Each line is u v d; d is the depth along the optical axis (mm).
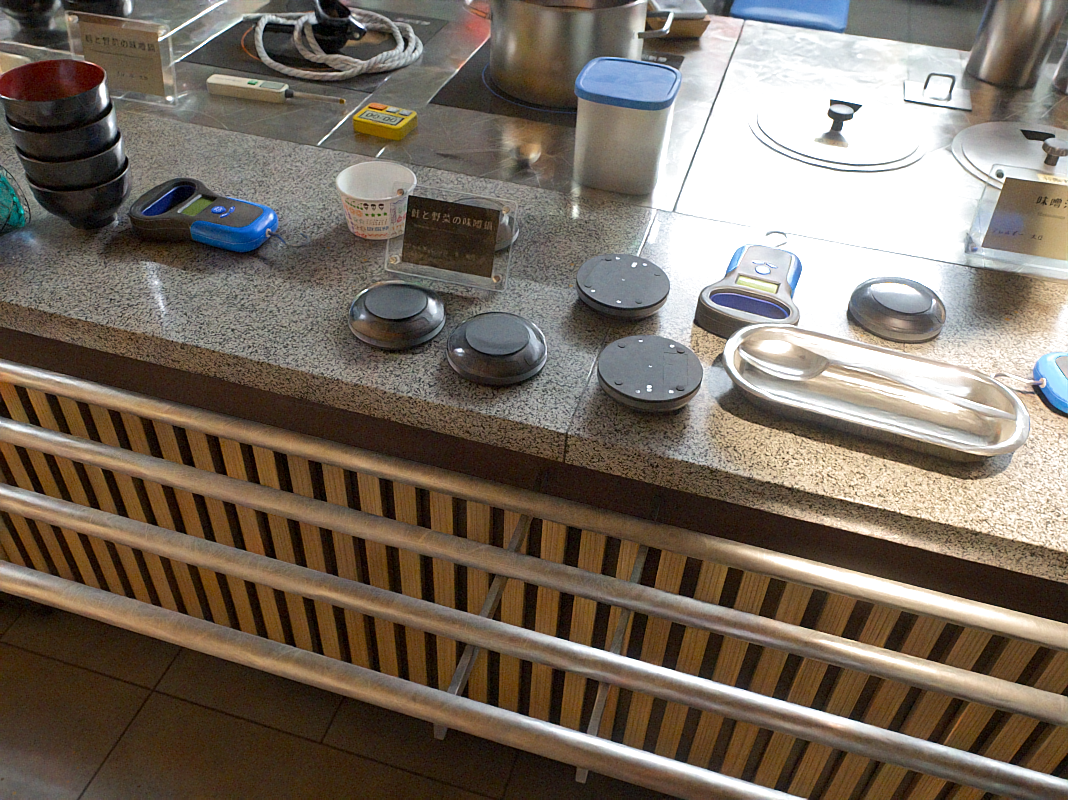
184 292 1042
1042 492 862
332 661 771
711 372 973
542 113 1420
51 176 1051
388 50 1580
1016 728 1036
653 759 717
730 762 1246
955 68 1621
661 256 1135
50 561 1463
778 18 2615
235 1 1725
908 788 1186
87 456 940
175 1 1713
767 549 880
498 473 1012
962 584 917
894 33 3945
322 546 1207
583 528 907
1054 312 1080
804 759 1192
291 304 1033
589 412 919
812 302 1075
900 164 1335
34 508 883
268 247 1116
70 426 1200
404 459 948
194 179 1169
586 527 904
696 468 875
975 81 1581
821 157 1335
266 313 1019
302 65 1519
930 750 731
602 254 1134
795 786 1237
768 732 1203
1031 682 993
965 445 852
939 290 1104
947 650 1001
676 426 909
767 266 1072
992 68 1562
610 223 1188
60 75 1085
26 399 1207
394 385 938
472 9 1439
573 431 898
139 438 1172
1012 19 1507
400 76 1503
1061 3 1481
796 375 930
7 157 1254
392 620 818
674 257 1135
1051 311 1081
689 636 1102
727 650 1097
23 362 1134
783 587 1017
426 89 1469
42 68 1074
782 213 1224
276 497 901
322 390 958
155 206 1137
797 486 855
